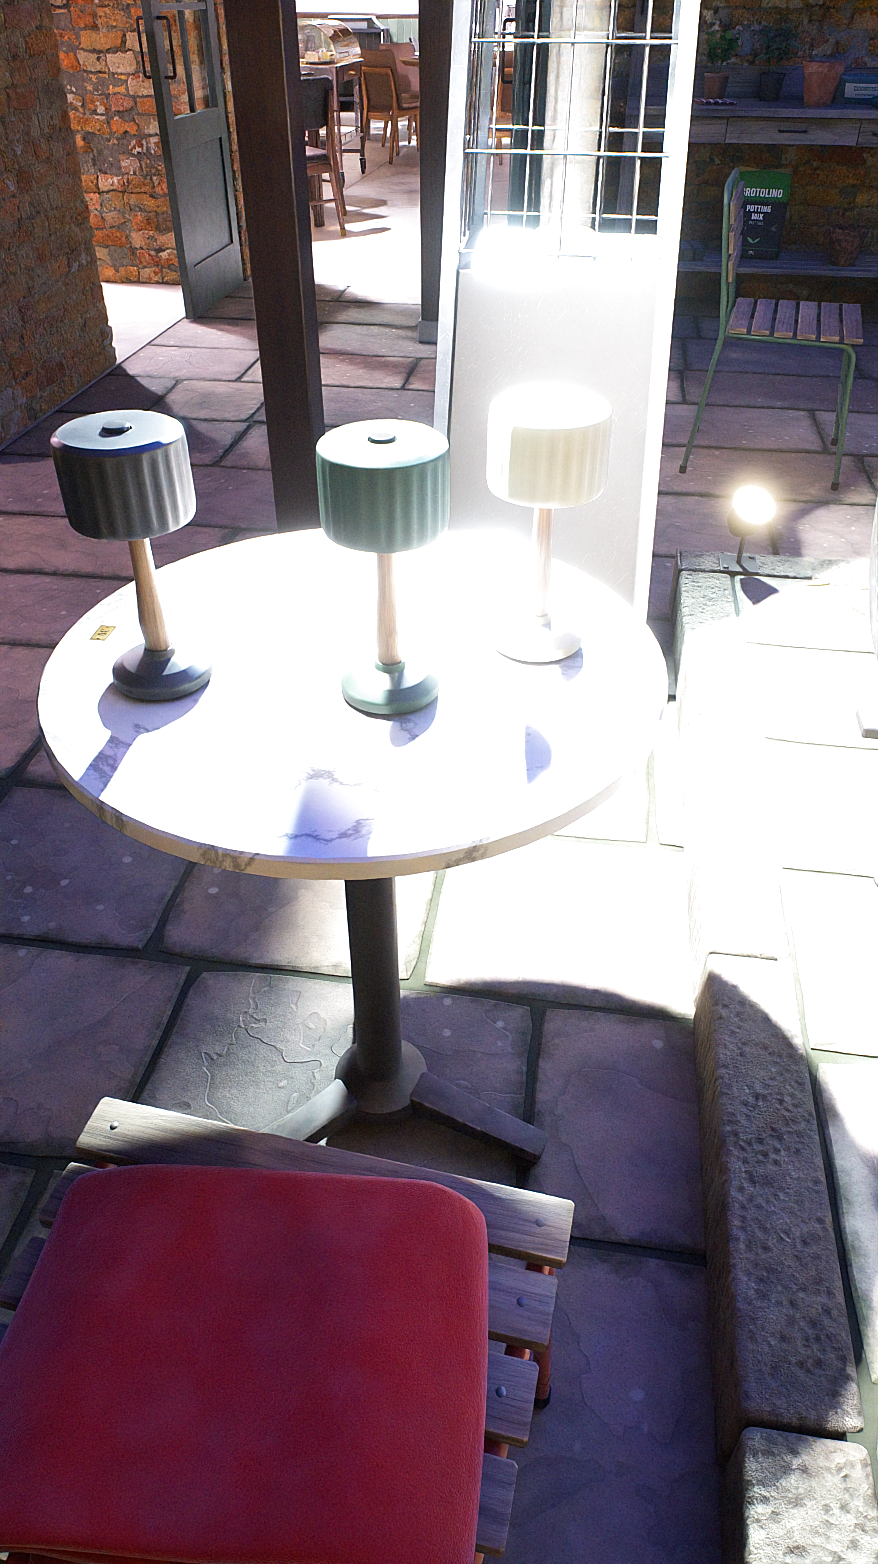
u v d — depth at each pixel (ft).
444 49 12.759
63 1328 2.286
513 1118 4.479
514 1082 4.810
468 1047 4.969
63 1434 2.108
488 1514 2.196
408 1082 4.515
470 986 5.279
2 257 11.178
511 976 5.333
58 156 12.044
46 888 5.838
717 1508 3.464
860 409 12.578
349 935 3.999
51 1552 2.032
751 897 5.095
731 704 6.473
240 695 3.062
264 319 7.762
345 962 5.403
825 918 4.984
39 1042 4.986
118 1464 2.072
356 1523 1.945
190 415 12.343
